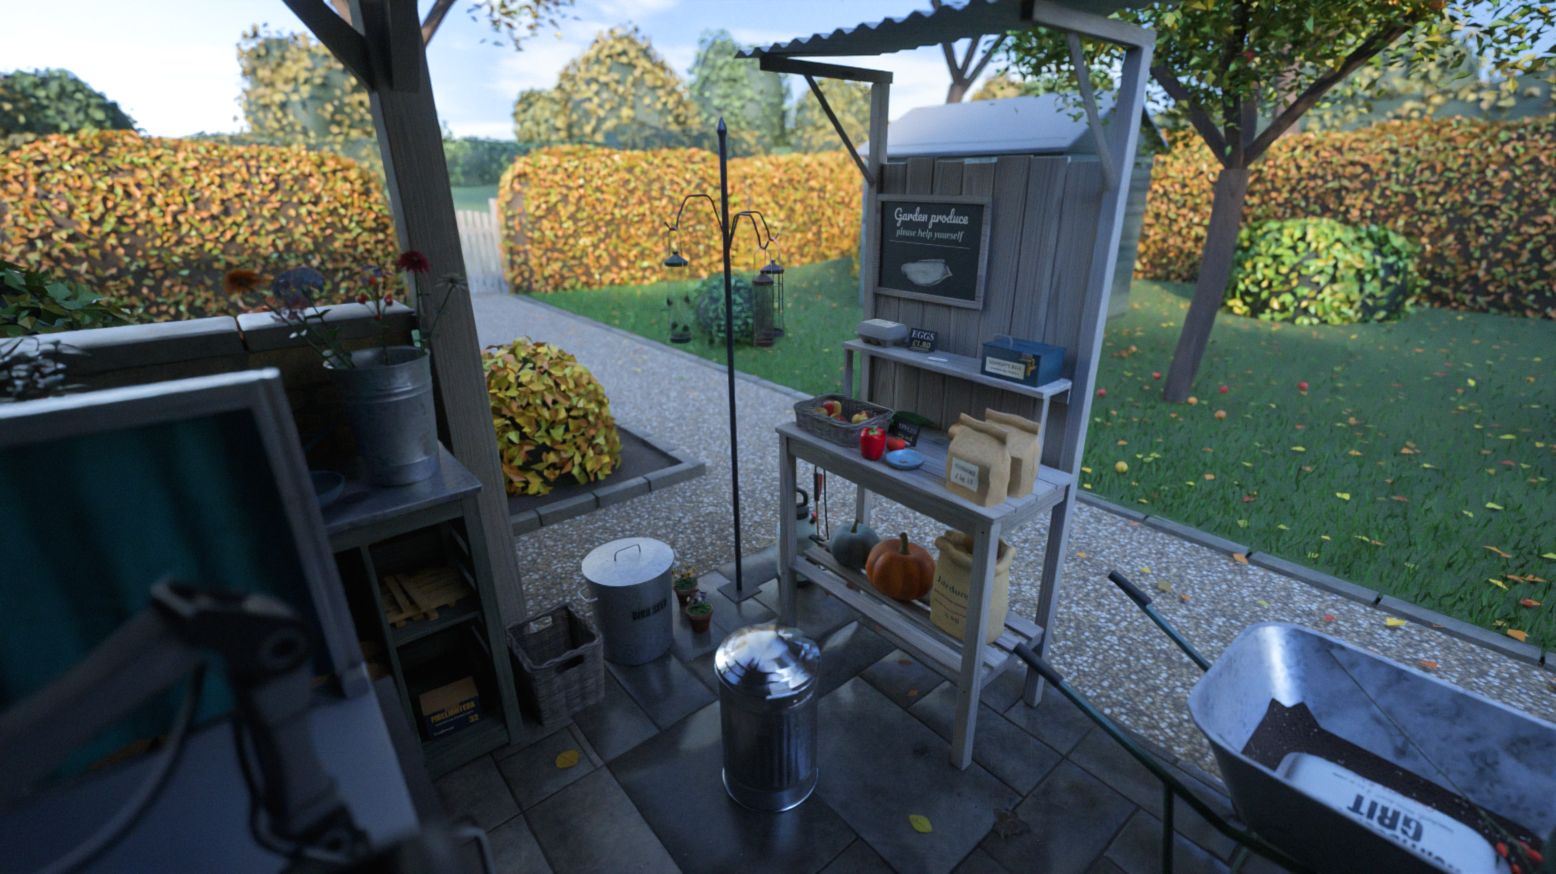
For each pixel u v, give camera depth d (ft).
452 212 6.049
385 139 5.657
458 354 6.416
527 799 6.292
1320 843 4.219
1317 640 5.412
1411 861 3.769
